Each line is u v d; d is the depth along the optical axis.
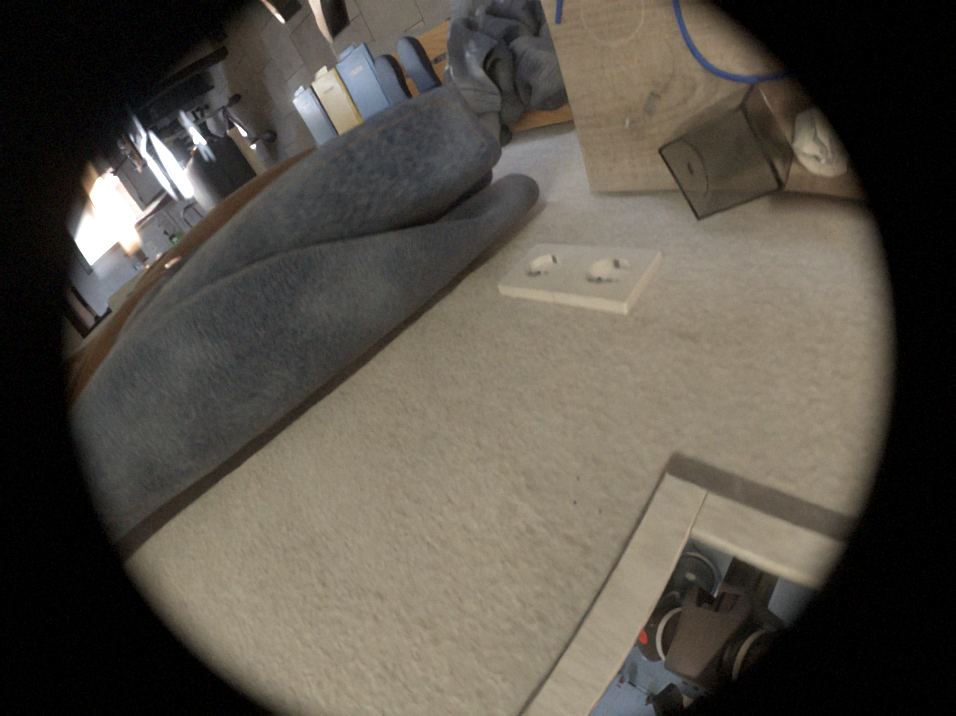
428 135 0.347
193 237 0.545
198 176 0.880
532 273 0.392
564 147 0.675
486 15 0.638
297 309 0.279
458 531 0.217
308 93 1.327
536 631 0.164
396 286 0.331
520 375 0.291
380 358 0.388
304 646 0.195
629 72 0.328
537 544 0.195
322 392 0.384
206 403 0.257
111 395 0.218
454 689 0.156
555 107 0.735
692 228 0.343
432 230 0.337
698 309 0.269
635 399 0.236
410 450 0.279
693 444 0.200
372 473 0.277
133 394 0.225
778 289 0.251
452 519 0.225
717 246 0.311
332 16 0.284
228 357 0.257
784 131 0.276
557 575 0.179
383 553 0.224
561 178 0.562
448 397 0.305
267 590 0.233
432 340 0.375
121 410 0.222
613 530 0.185
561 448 0.231
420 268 0.340
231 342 0.256
